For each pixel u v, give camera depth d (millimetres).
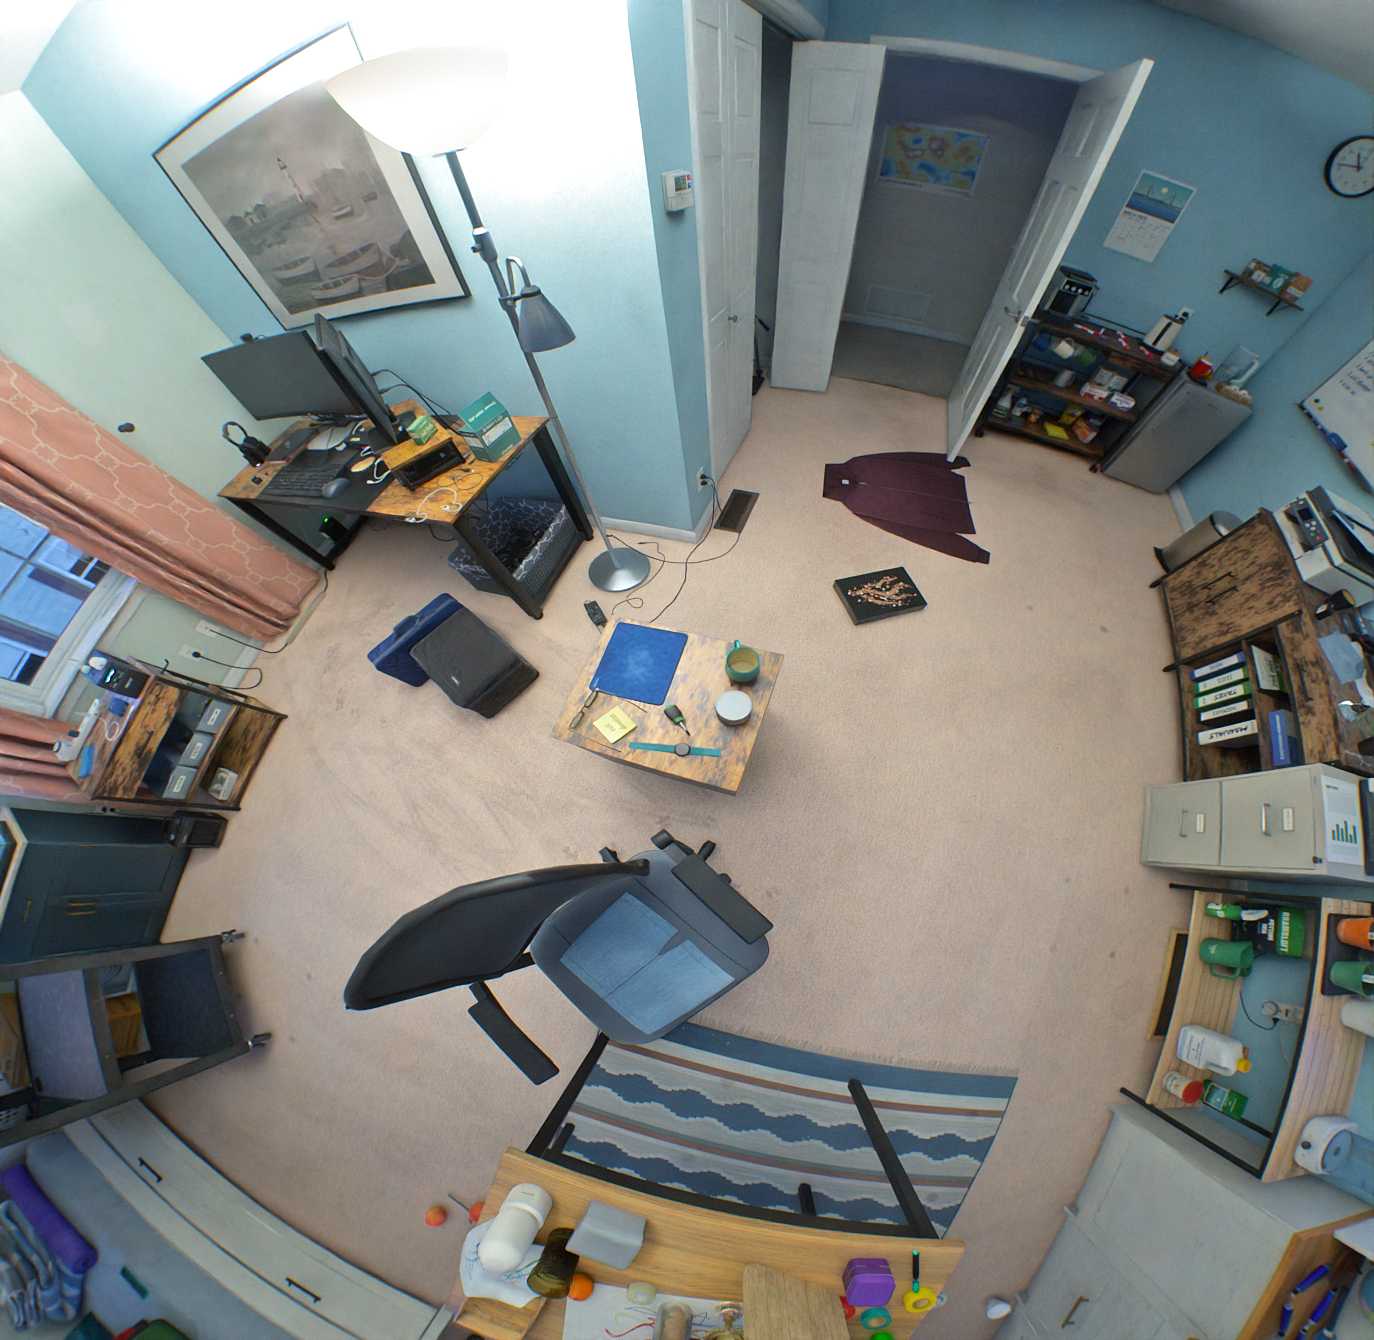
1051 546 1942
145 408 916
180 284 774
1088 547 1944
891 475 2140
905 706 1610
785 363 2321
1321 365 1006
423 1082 1028
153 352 836
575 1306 316
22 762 743
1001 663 1675
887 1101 1008
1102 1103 910
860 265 2555
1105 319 1564
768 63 855
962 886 1325
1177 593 1625
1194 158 682
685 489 1610
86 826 963
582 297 882
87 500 806
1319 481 1124
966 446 2276
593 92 389
